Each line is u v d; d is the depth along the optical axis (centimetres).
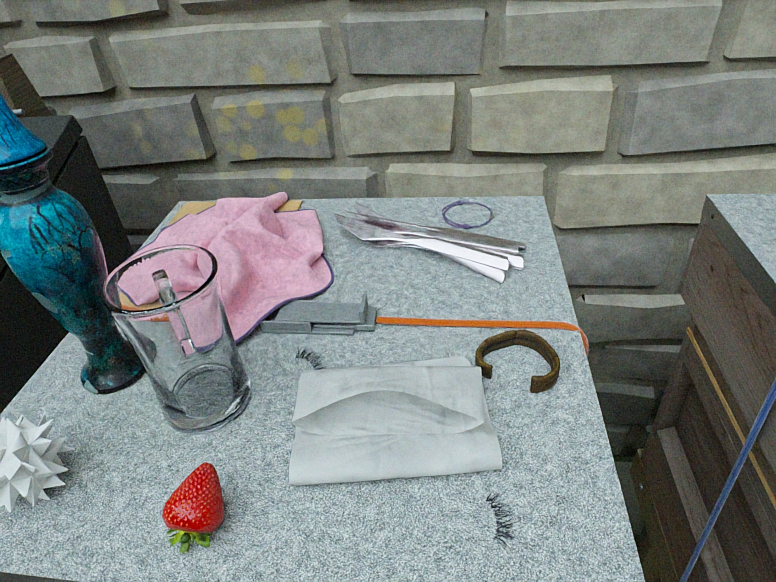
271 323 50.1
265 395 44.7
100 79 89.4
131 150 97.4
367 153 93.1
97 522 36.4
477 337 48.1
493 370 44.8
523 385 43.2
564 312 49.8
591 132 84.2
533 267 55.9
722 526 68.7
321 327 50.3
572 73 81.7
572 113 83.0
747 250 55.6
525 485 36.1
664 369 113.9
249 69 86.1
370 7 79.8
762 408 51.0
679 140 83.8
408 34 79.8
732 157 86.1
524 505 34.9
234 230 55.9
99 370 46.0
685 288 71.1
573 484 35.8
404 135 89.5
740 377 56.9
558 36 77.2
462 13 78.1
